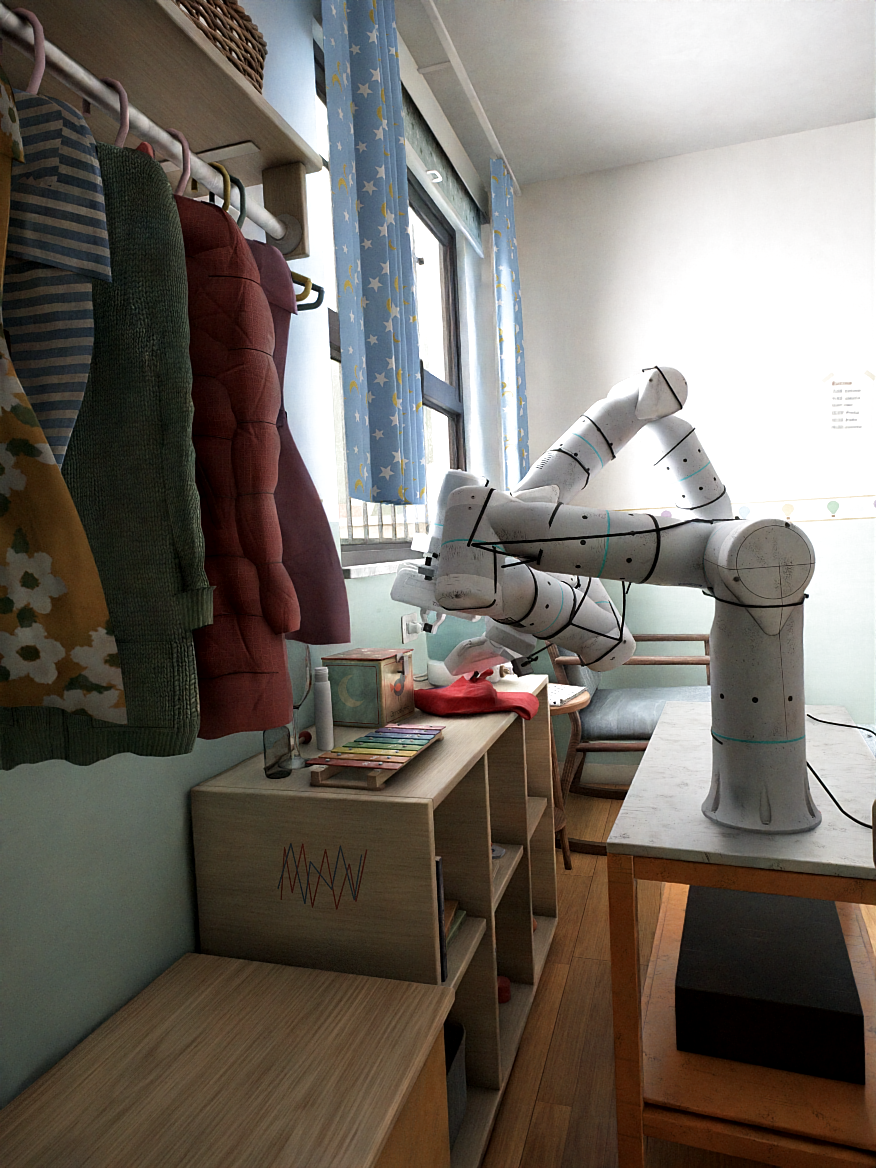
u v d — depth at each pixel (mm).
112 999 975
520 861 1628
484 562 1142
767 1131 1018
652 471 3013
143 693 620
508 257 2655
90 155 521
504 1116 1347
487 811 1303
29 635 472
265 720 688
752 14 2138
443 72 2333
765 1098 1058
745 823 1066
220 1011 943
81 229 525
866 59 2370
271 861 1079
